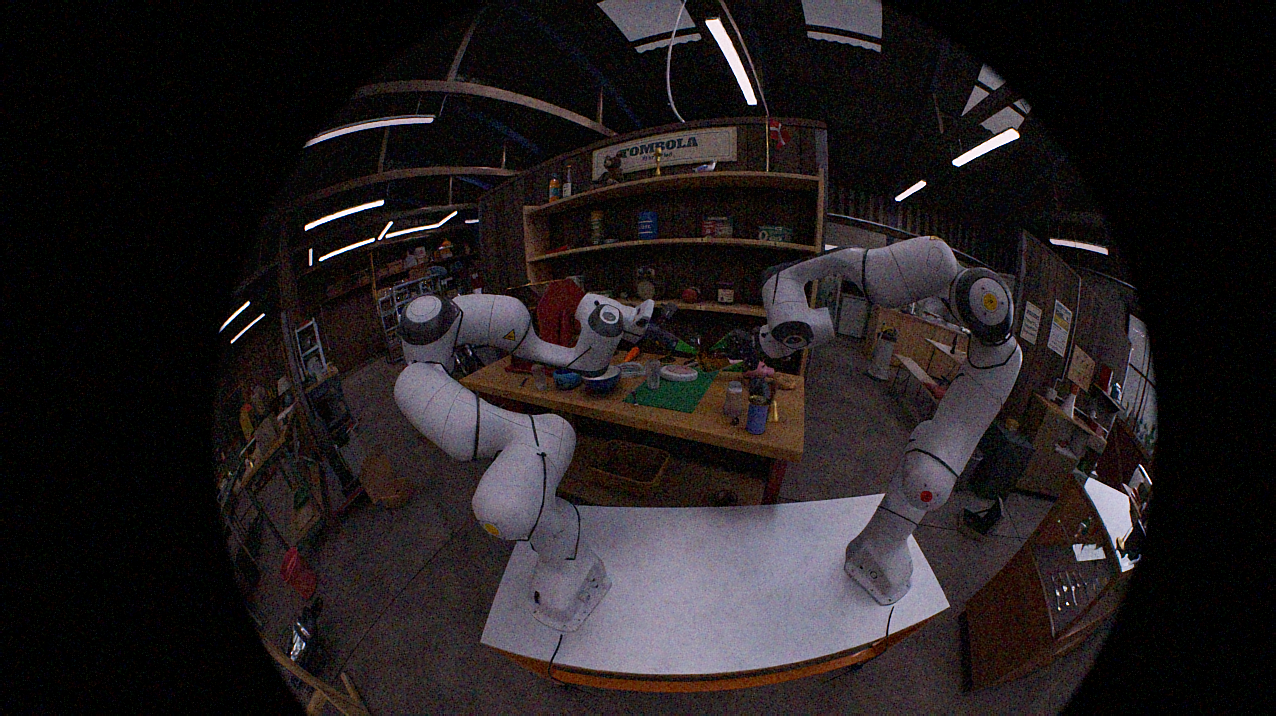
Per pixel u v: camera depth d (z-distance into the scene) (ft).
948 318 14.801
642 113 10.843
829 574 1.967
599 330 1.953
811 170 2.753
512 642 1.427
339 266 10.469
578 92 8.147
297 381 3.477
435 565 3.484
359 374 15.251
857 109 6.849
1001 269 10.293
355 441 5.420
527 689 2.238
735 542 2.307
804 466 6.076
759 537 2.342
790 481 5.680
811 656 1.418
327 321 11.411
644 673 1.384
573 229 4.464
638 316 2.200
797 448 2.354
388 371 14.049
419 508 4.493
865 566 1.847
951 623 2.507
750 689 2.467
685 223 3.856
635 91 8.584
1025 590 1.341
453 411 1.131
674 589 1.938
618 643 1.554
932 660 2.139
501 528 1.055
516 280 5.515
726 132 2.755
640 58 5.851
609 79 7.381
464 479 5.440
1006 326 0.688
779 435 2.522
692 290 3.896
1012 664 0.877
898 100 4.462
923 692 1.778
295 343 3.684
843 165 12.369
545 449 1.368
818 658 1.460
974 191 7.603
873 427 7.489
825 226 3.157
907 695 1.849
